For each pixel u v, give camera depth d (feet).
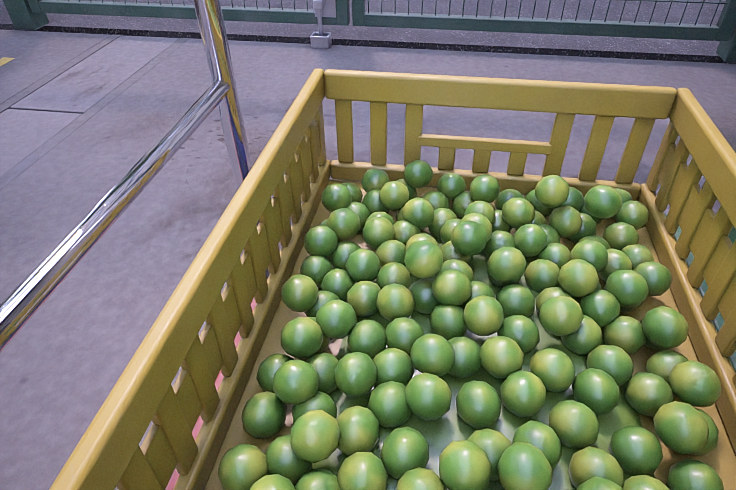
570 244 1.688
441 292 1.309
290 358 1.254
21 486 2.365
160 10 6.824
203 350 1.060
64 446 2.511
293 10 6.596
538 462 0.940
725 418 1.181
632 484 0.987
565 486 1.041
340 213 1.558
